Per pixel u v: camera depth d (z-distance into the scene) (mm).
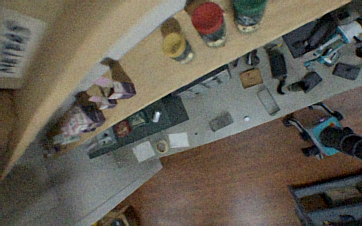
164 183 2212
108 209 1214
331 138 855
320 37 575
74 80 110
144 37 434
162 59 412
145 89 449
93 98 441
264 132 1518
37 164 903
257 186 1596
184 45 291
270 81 719
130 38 411
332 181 1141
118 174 1502
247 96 783
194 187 1983
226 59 334
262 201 1579
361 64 518
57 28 96
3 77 126
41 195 849
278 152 1464
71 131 489
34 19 88
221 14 232
